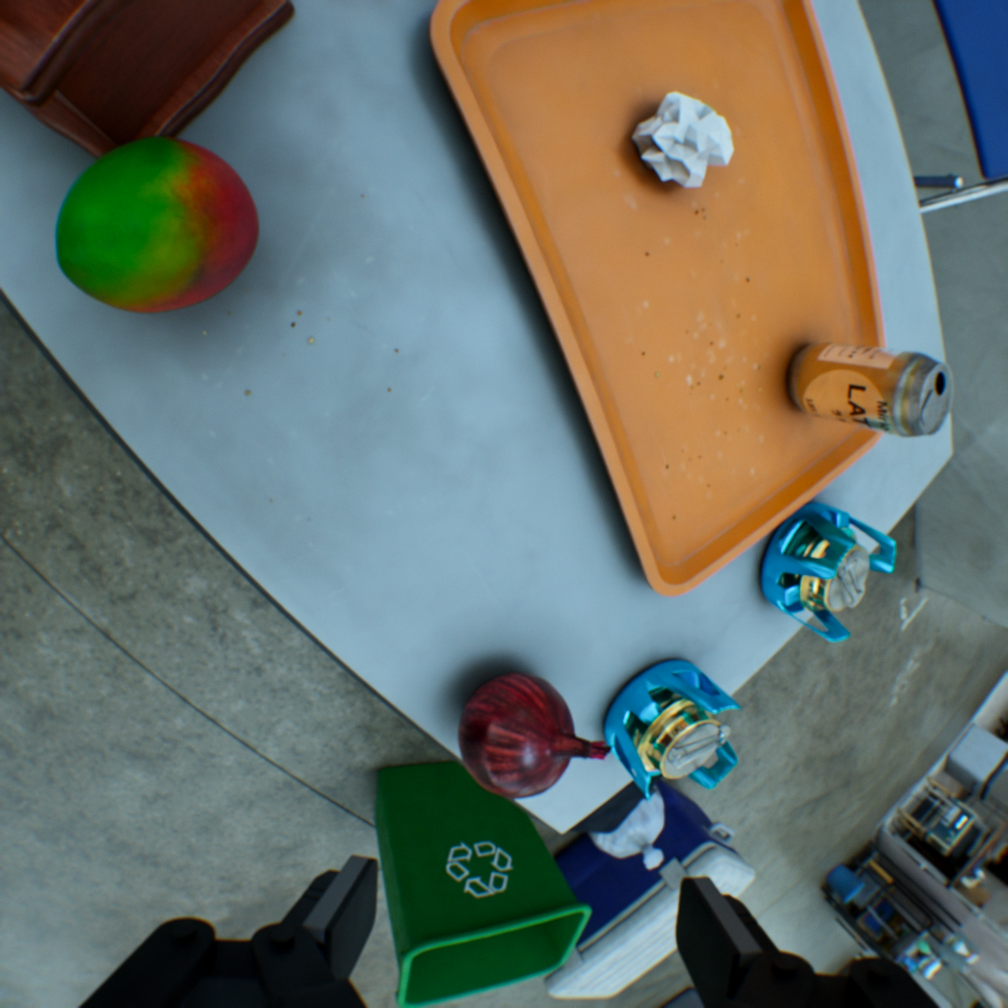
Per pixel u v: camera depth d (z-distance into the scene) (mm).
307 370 229
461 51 195
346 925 91
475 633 307
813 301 321
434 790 1133
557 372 274
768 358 320
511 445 278
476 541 288
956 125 817
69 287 178
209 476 227
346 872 106
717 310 294
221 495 231
